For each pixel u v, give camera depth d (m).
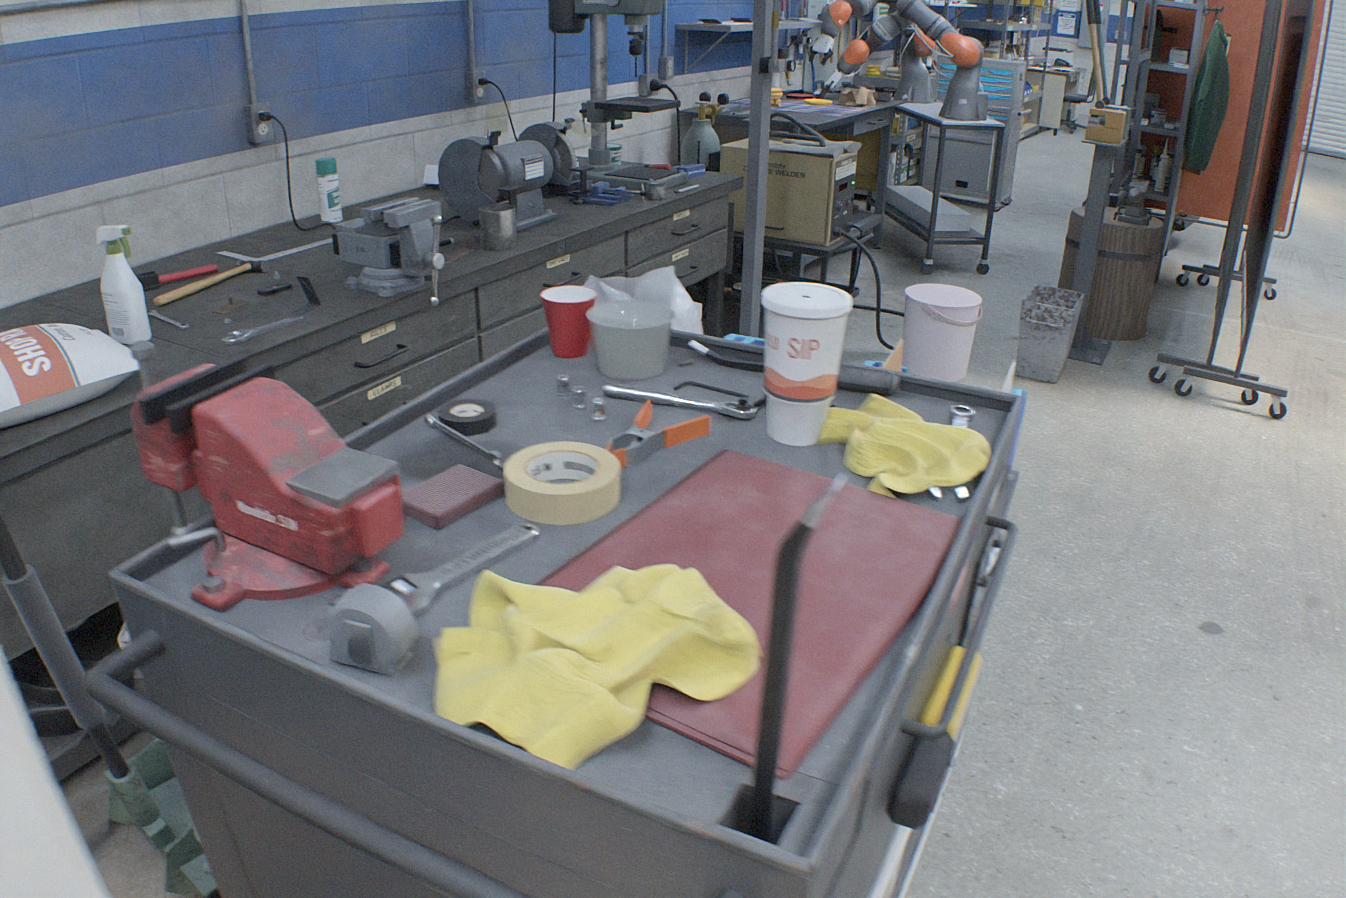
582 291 1.442
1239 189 4.465
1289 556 2.743
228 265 2.562
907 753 0.916
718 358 1.405
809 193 4.054
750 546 0.956
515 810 0.707
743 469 1.100
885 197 5.725
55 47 2.216
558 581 0.906
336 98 3.045
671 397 1.271
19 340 1.676
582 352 1.431
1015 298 5.017
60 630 1.459
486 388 1.330
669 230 3.339
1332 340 4.587
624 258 3.158
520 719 0.717
